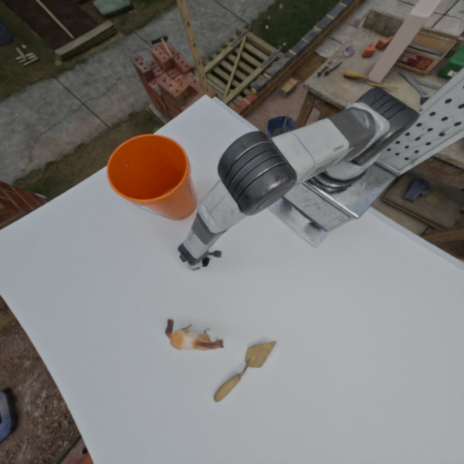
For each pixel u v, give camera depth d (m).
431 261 0.720
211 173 0.870
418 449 0.567
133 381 0.617
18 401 1.327
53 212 0.815
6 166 1.913
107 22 2.489
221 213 0.283
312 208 0.627
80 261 0.745
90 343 0.654
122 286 0.710
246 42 2.351
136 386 0.613
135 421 0.588
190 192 0.655
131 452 0.570
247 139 0.230
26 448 1.263
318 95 1.102
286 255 0.735
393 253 0.731
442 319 0.660
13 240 0.778
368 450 0.563
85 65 2.358
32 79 2.276
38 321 0.682
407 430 0.577
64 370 0.634
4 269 0.743
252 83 2.170
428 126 0.440
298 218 0.761
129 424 0.587
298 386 0.603
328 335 0.644
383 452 0.563
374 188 0.538
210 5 2.689
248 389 0.602
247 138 0.230
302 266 0.720
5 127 2.060
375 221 0.774
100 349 0.648
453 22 2.306
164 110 1.906
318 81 1.113
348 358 0.624
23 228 0.794
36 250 0.763
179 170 0.732
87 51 2.428
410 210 1.380
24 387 1.350
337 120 0.316
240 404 0.591
